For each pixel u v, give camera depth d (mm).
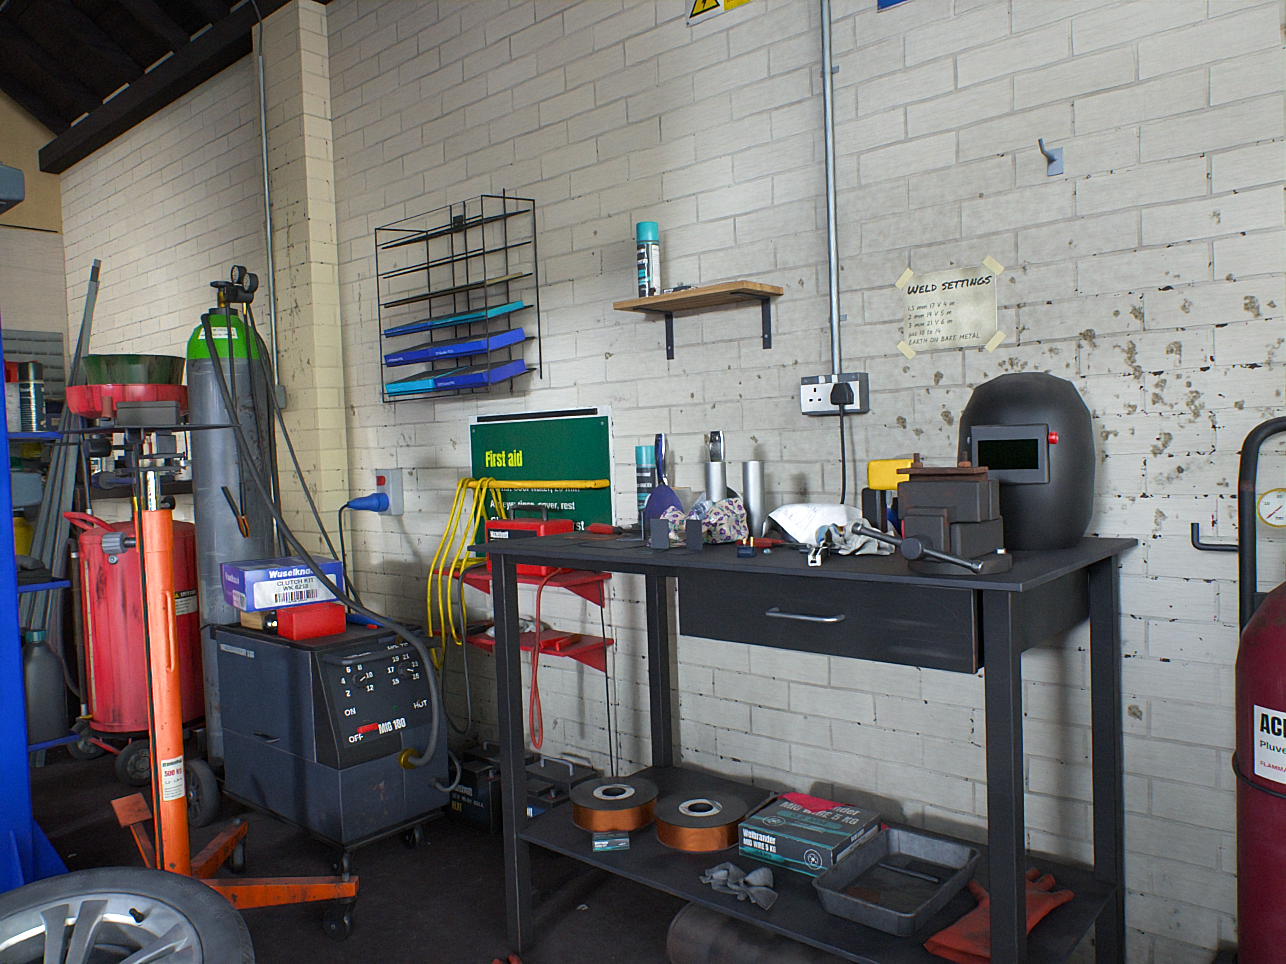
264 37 3495
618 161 2524
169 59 4052
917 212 1982
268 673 2539
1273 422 1528
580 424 2655
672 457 2454
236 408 2868
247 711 2632
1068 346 1798
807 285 2165
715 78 2303
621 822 2019
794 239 2181
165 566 2059
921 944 1531
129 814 2232
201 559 2897
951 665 1348
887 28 2004
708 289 2152
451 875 2446
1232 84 1600
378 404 3320
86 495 3445
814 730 2214
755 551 1657
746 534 1880
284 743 2502
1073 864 1841
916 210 1983
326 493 3403
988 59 1868
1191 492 1674
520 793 2046
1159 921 1744
